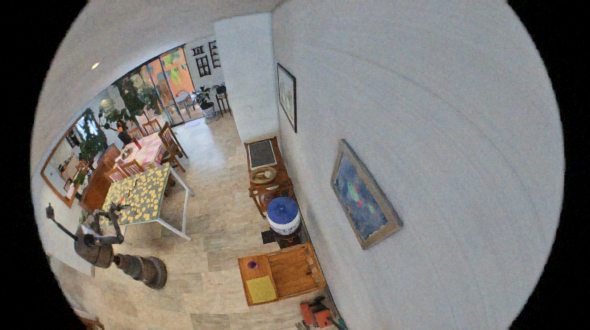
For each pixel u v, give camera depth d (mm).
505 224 75
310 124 887
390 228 362
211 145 3246
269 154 1849
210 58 3020
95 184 1495
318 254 1563
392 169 349
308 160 1116
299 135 1201
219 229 1985
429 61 167
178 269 1493
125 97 2238
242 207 2243
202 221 2048
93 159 1664
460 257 156
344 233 741
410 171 291
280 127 2138
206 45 2724
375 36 254
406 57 209
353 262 681
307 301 1379
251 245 1859
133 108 2681
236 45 1204
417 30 154
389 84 282
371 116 379
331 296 1340
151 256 1388
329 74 521
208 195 2368
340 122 552
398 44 211
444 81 157
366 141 431
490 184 112
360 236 551
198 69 3042
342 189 644
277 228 1174
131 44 421
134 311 740
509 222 68
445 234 203
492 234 97
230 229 1997
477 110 116
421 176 262
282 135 2121
